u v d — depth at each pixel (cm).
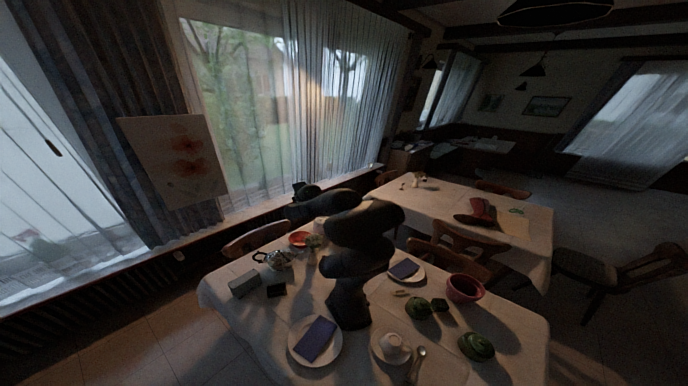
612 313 166.1
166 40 92.8
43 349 129.9
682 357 139.5
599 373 129.6
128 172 108.5
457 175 426.1
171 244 144.0
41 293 108.3
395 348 74.2
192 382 118.4
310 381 70.0
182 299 162.9
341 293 85.7
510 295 177.4
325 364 73.0
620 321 160.4
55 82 78.5
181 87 104.5
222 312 100.8
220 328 144.9
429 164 388.2
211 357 129.5
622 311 168.0
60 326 125.8
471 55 337.3
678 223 291.7
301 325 84.7
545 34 300.3
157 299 162.2
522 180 415.0
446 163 494.0
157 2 87.8
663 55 304.4
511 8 72.9
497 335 85.6
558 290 183.8
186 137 113.9
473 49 390.6
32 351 128.7
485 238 147.1
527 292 180.7
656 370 132.2
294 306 93.5
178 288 171.4
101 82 86.7
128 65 89.1
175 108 106.8
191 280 178.7
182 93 106.1
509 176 432.3
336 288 87.6
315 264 114.6
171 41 96.0
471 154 394.1
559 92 396.4
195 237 151.4
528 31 245.1
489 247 132.0
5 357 110.8
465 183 390.5
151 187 116.8
